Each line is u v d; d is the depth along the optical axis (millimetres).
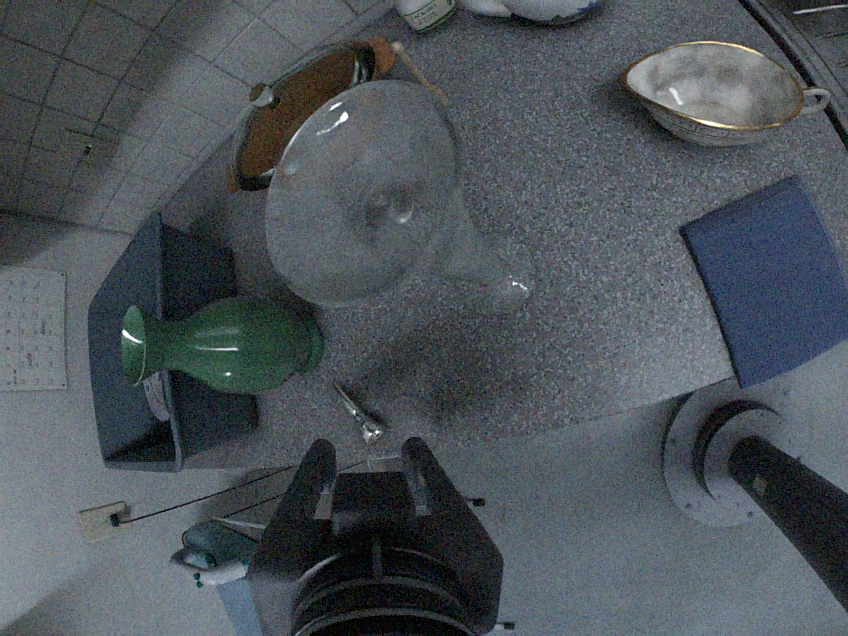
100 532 486
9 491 353
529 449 1164
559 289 308
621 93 279
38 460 431
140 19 293
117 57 328
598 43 287
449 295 359
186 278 433
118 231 733
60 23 225
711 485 755
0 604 232
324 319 435
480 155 349
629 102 276
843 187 169
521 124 329
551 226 313
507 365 328
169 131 517
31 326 487
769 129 167
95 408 549
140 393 644
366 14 428
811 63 173
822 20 152
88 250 648
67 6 211
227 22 362
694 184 249
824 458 645
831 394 659
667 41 250
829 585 216
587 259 297
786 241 201
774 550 687
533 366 316
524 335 322
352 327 414
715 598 763
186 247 444
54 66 276
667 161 261
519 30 329
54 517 416
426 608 81
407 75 399
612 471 1023
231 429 434
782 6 180
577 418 294
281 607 98
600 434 1055
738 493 708
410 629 74
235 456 519
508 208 334
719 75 204
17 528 337
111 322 628
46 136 373
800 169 193
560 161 310
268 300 367
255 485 896
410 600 82
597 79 290
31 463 415
